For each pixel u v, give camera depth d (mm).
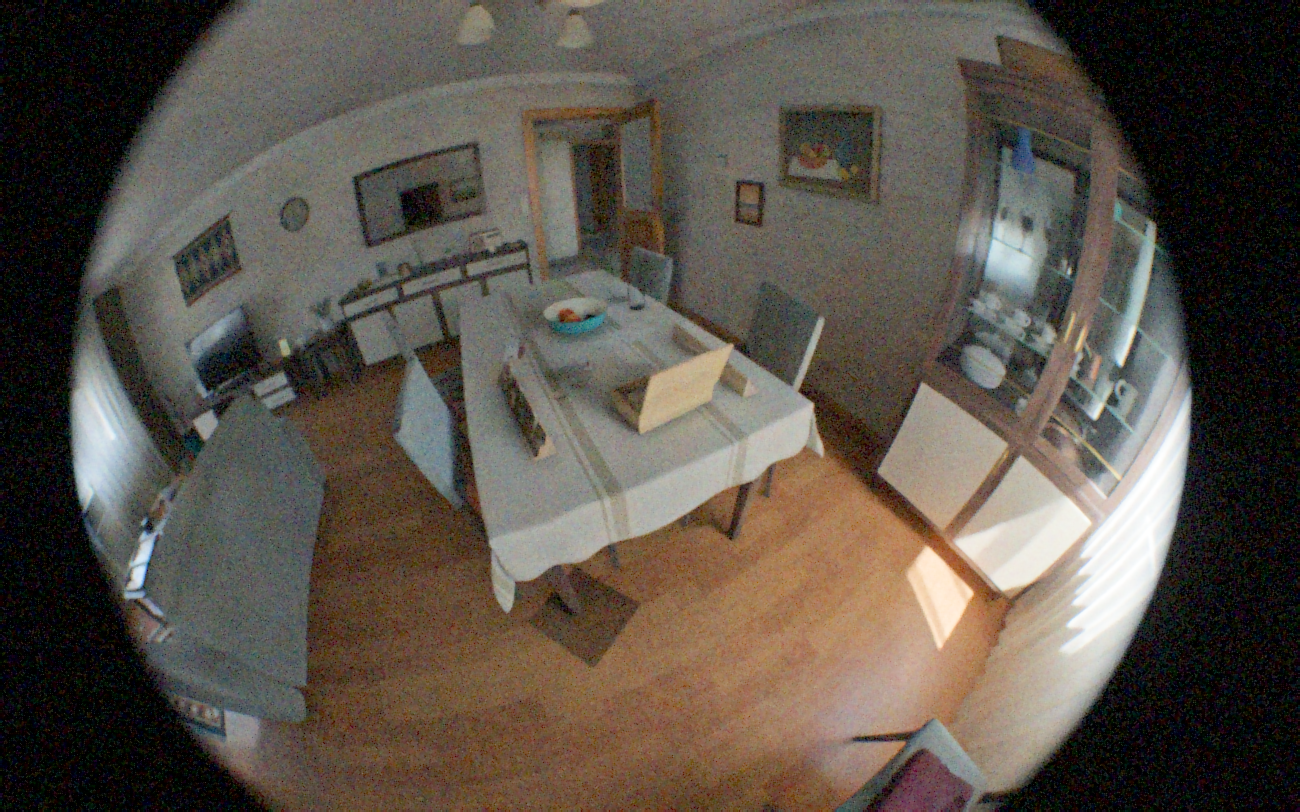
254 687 292
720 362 818
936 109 710
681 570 1262
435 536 1388
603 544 758
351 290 2445
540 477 736
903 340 1413
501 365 1154
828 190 1480
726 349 784
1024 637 400
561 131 4515
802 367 1097
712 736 693
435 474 717
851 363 1791
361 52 815
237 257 1564
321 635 829
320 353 2269
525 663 939
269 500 885
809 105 1289
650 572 1264
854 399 1835
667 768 608
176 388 1441
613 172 5939
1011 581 621
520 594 1181
